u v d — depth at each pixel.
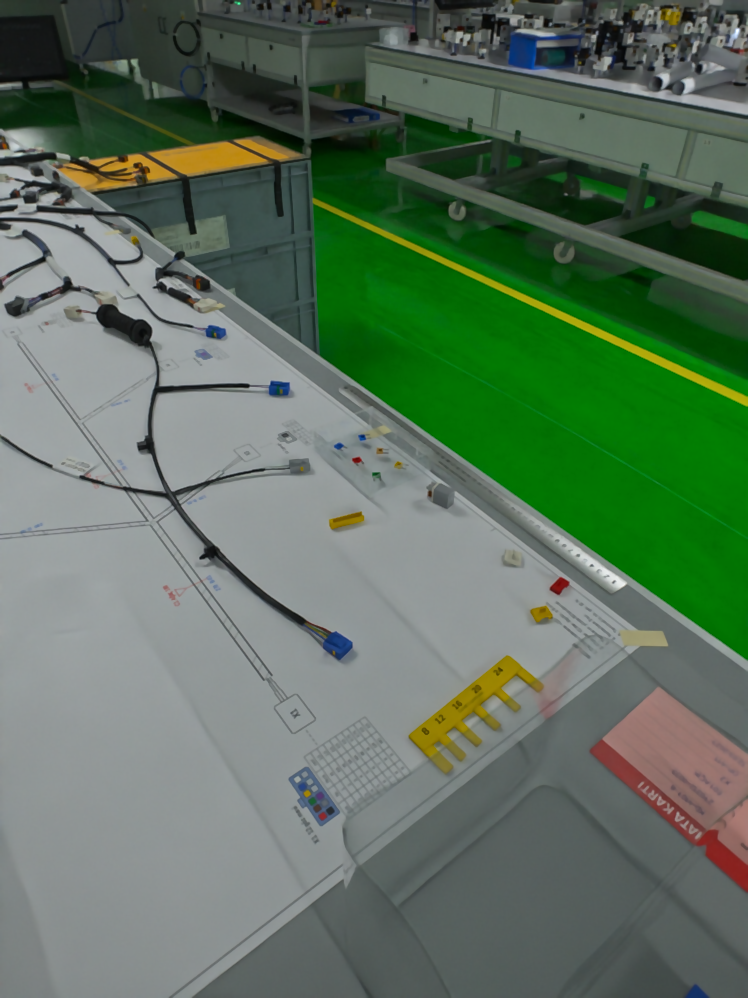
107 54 8.578
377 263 3.865
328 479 0.866
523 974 0.458
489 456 2.455
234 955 0.463
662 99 3.013
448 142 6.100
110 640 0.666
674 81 3.258
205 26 6.068
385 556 0.761
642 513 2.224
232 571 0.730
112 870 0.504
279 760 0.572
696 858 0.516
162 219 2.280
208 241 2.413
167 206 2.267
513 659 0.649
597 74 3.397
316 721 0.601
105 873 0.503
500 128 3.781
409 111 4.292
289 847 0.518
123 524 0.796
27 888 0.494
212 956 0.463
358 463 0.892
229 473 0.873
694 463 2.438
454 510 0.822
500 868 0.509
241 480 0.862
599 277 3.746
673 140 3.047
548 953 0.467
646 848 0.522
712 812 0.542
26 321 1.200
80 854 0.513
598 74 3.401
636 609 0.706
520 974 0.458
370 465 0.889
